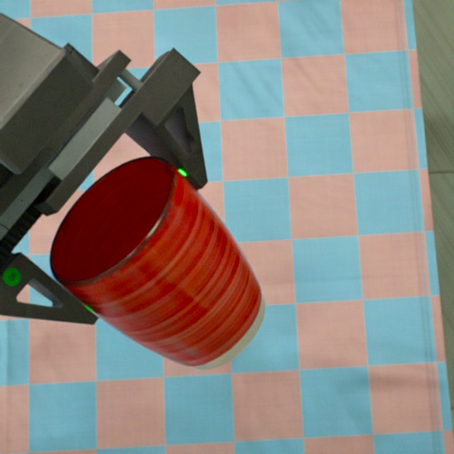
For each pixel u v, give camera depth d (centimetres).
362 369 86.4
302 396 86.1
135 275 57.1
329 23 94.1
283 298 88.2
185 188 58.7
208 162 91.5
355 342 87.0
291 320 87.7
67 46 57.2
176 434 85.9
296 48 93.7
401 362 86.4
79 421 86.5
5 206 55.5
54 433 86.4
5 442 86.4
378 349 86.8
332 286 88.3
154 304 58.1
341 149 91.2
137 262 56.8
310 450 85.0
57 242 61.3
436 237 171.0
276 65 93.4
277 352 87.1
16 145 46.2
